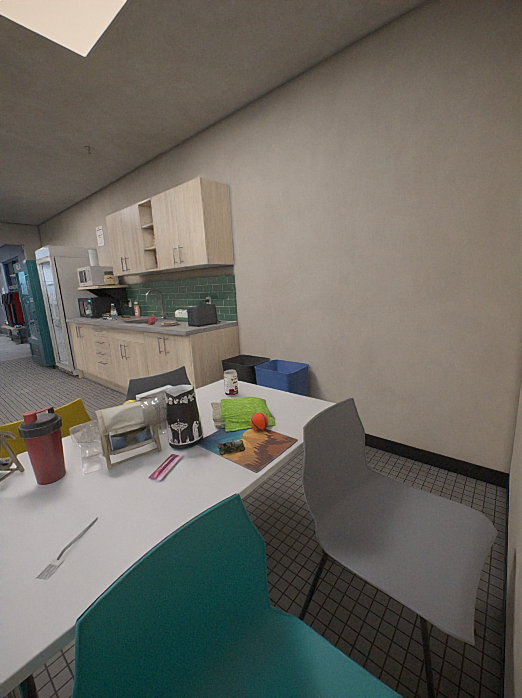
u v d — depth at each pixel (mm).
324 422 1067
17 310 6492
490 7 1441
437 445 1961
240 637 647
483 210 1595
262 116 2346
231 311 2956
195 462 912
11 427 1092
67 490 812
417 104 1695
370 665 983
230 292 2916
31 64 1881
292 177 2277
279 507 1699
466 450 1857
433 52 1608
